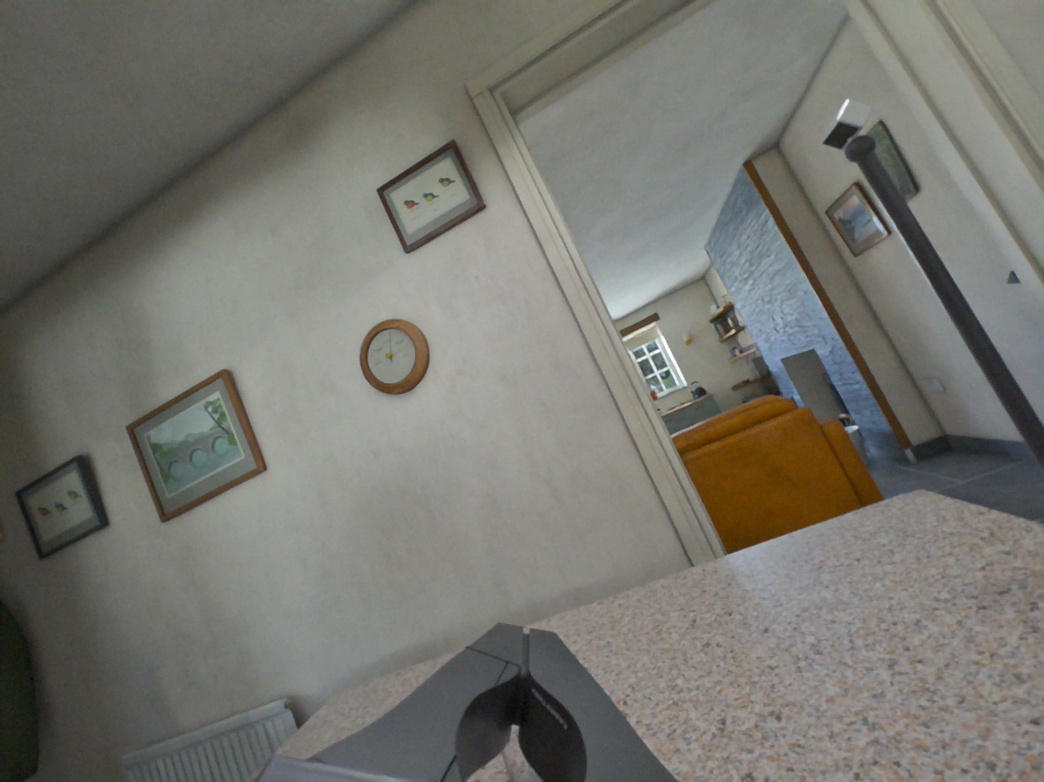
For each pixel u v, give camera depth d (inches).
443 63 46.89
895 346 113.53
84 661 57.42
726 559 31.88
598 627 30.20
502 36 45.26
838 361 124.88
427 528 45.64
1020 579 18.04
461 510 44.74
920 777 12.52
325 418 49.22
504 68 44.59
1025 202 35.04
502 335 44.22
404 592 46.07
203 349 54.01
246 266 52.73
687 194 129.04
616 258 156.32
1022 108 33.60
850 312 117.01
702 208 145.25
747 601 25.29
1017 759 11.92
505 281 44.33
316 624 48.66
